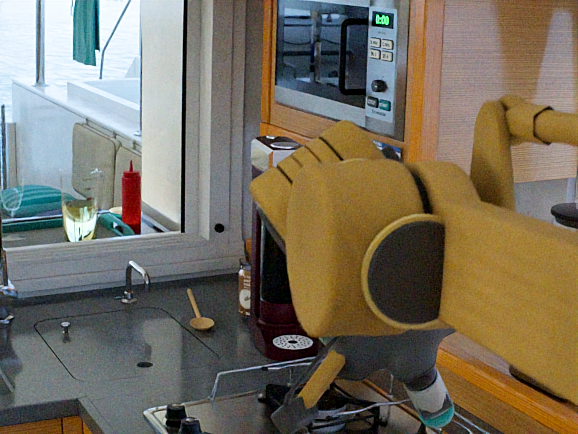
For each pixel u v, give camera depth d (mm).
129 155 4527
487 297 427
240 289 2291
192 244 2553
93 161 4974
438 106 1901
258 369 2026
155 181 3108
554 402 1674
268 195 578
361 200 475
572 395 359
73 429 1845
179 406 1765
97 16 5173
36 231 2920
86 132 5065
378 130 2006
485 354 1997
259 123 2575
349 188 478
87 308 2332
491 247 422
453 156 1948
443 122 1919
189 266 2554
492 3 1911
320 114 2204
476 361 1848
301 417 670
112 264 2464
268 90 2420
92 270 2443
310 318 498
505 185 505
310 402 679
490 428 1787
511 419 1747
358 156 577
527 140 503
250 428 1752
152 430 1743
